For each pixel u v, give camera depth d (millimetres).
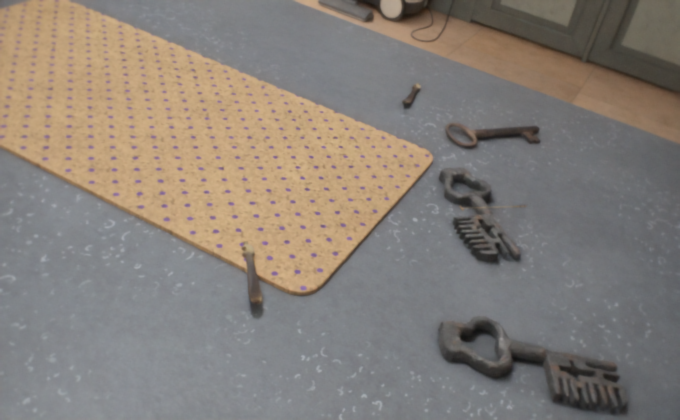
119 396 430
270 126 733
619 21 3233
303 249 573
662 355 554
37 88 708
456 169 715
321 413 447
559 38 3401
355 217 625
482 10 3520
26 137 633
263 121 739
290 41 942
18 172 595
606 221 707
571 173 778
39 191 579
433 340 520
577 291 602
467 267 601
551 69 3244
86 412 417
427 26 3406
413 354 504
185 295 511
